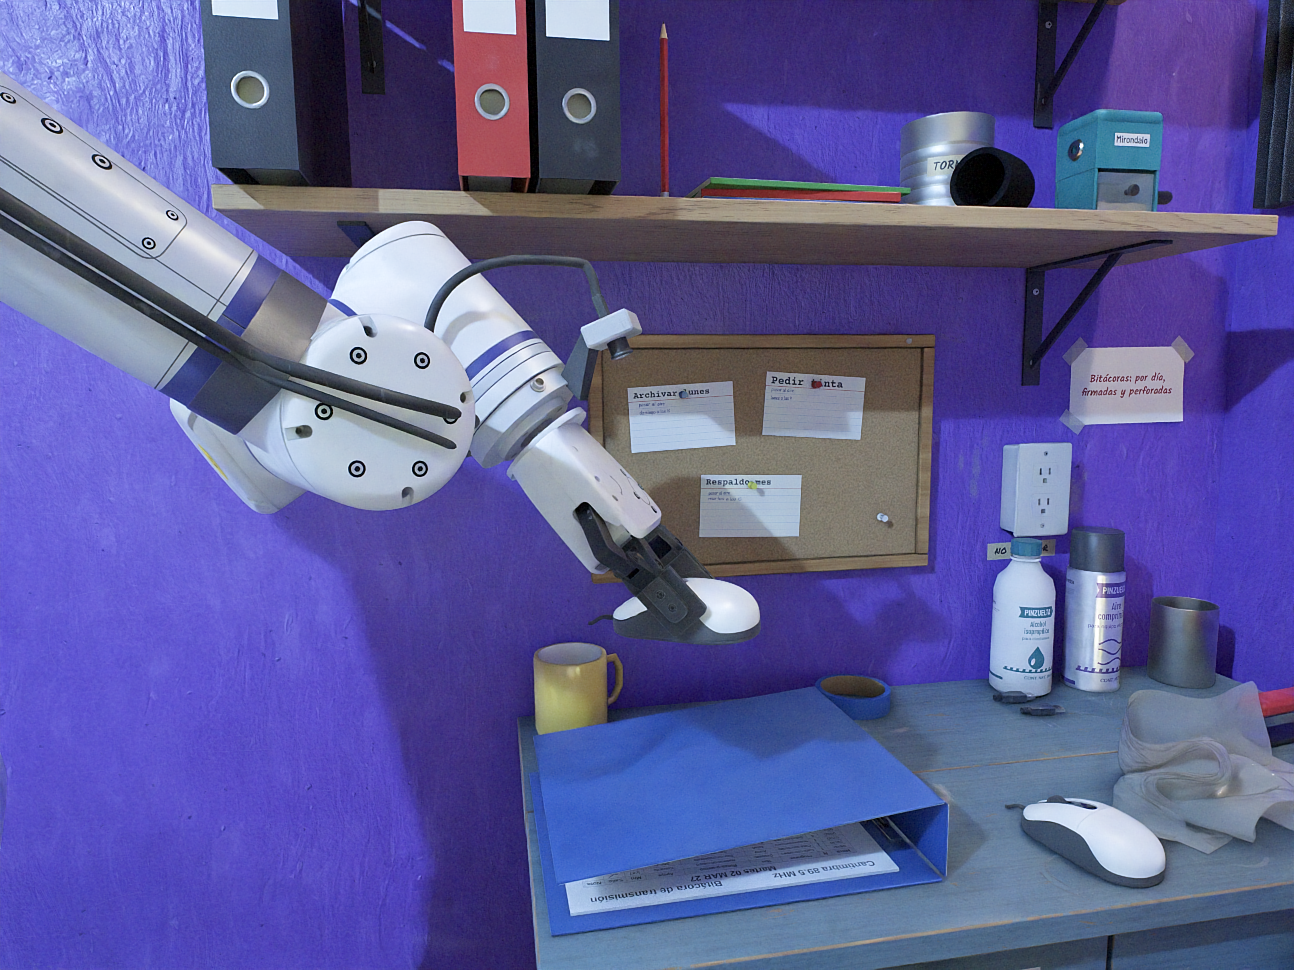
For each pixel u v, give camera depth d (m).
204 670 0.918
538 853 0.682
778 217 0.730
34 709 0.891
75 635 0.890
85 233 0.349
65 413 0.862
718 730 0.787
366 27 0.832
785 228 0.757
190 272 0.374
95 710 0.902
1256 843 0.684
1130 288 1.068
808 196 0.791
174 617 0.906
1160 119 0.827
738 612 0.569
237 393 0.386
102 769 0.911
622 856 0.597
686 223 0.728
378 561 0.938
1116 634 1.014
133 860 0.929
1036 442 1.071
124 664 0.902
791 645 1.043
